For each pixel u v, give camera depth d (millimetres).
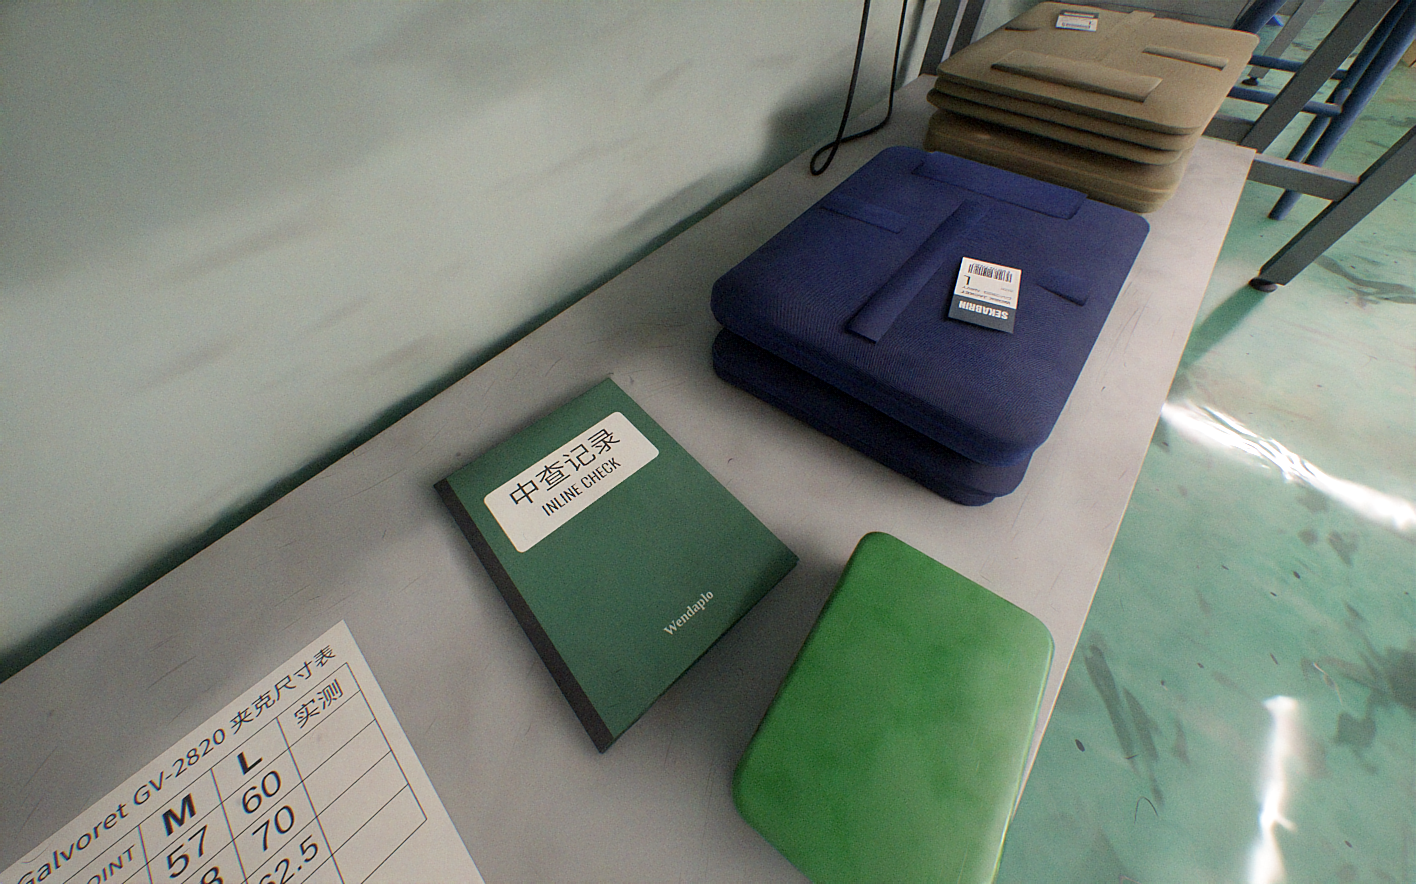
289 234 378
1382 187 724
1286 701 496
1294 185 782
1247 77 1484
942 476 390
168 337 355
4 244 279
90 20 263
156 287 336
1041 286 419
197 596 379
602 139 552
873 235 471
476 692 334
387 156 401
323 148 366
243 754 315
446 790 302
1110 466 432
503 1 407
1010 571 377
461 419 480
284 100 337
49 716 331
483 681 338
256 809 298
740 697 329
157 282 335
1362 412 713
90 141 283
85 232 300
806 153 806
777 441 456
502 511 402
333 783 305
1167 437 694
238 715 329
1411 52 1514
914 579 308
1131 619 547
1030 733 258
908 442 401
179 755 316
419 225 448
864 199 514
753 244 651
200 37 294
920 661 280
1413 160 692
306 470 487
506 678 339
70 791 306
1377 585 564
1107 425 459
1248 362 778
